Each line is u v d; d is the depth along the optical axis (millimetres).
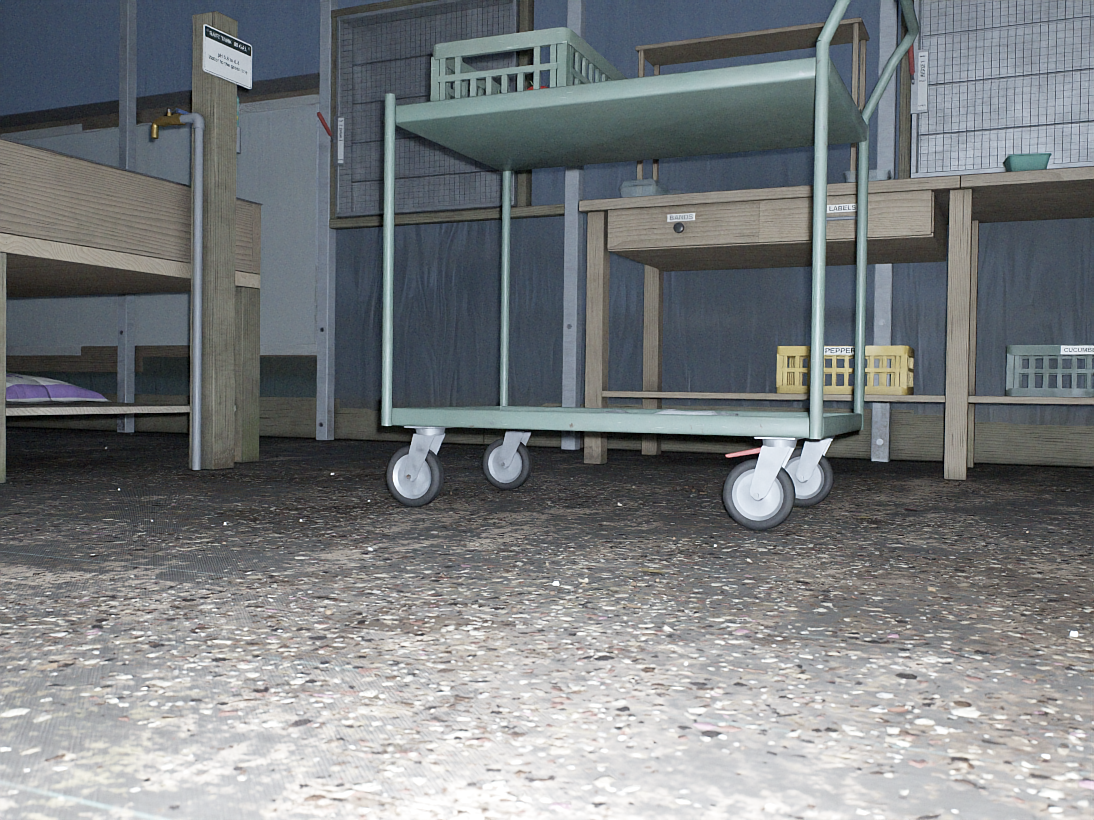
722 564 1459
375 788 626
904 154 3705
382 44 4691
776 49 3773
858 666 912
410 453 2087
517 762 673
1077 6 3558
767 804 610
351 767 660
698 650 961
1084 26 3546
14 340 5626
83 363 5421
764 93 1839
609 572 1383
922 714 783
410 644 975
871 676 881
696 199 3237
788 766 672
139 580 1263
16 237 2507
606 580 1324
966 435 2952
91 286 3314
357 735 721
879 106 3736
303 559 1454
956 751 704
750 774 657
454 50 2071
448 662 914
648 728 744
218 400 2982
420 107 2050
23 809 588
